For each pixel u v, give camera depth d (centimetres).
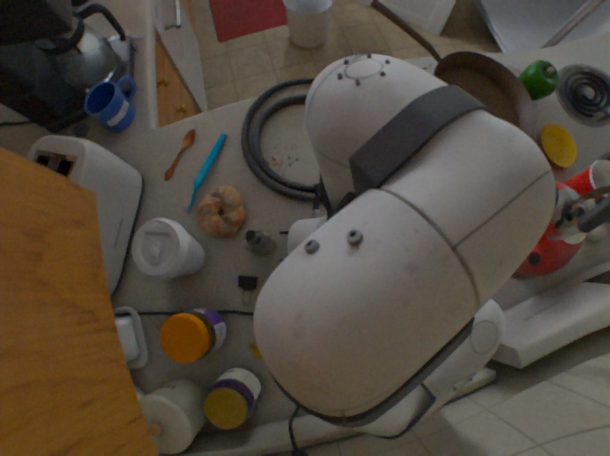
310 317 11.3
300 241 43.1
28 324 6.4
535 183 11.7
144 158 60.1
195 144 60.4
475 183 11.8
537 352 36.8
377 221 12.2
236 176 59.2
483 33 170.7
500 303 54.9
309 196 56.9
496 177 11.7
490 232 11.4
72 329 8.0
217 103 161.4
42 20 37.7
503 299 55.0
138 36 65.2
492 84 60.8
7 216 6.5
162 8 90.5
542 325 40.7
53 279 7.8
